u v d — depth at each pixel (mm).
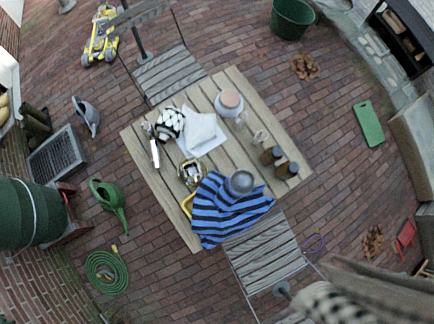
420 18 1044
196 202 916
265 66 1846
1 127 1148
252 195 963
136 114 1756
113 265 1556
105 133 1728
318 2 1630
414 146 1543
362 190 1708
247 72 1831
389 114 1830
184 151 1005
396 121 1662
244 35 1894
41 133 1605
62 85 1792
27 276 954
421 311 118
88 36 1882
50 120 1727
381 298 199
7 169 1250
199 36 1886
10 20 1622
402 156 1766
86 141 1715
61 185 1414
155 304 1536
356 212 1677
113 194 1496
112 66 1827
